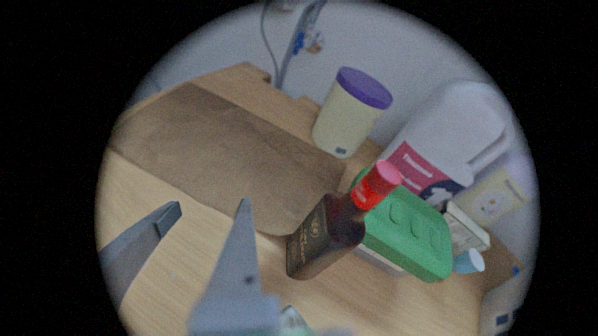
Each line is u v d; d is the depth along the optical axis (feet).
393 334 0.830
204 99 1.102
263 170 1.003
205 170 0.872
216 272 0.229
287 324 0.537
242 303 0.180
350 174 1.272
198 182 0.829
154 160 0.792
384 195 0.398
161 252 0.644
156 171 0.771
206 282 0.660
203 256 0.698
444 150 0.948
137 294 0.549
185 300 0.605
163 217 0.364
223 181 0.881
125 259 0.256
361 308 0.838
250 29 1.339
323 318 0.756
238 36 1.409
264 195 0.930
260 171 0.993
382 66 1.230
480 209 1.190
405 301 0.944
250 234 0.312
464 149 0.905
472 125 0.811
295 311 0.607
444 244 0.845
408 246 0.743
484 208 1.173
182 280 0.631
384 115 1.461
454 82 0.810
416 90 1.249
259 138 1.109
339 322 0.771
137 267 0.284
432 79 1.159
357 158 1.396
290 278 0.786
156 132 0.862
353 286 0.877
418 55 1.094
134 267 0.276
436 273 0.732
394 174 0.385
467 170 1.000
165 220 0.371
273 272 0.771
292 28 1.249
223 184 0.873
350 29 1.135
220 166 0.914
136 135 0.809
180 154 0.859
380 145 1.646
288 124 1.286
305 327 0.584
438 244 0.835
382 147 1.628
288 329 0.529
